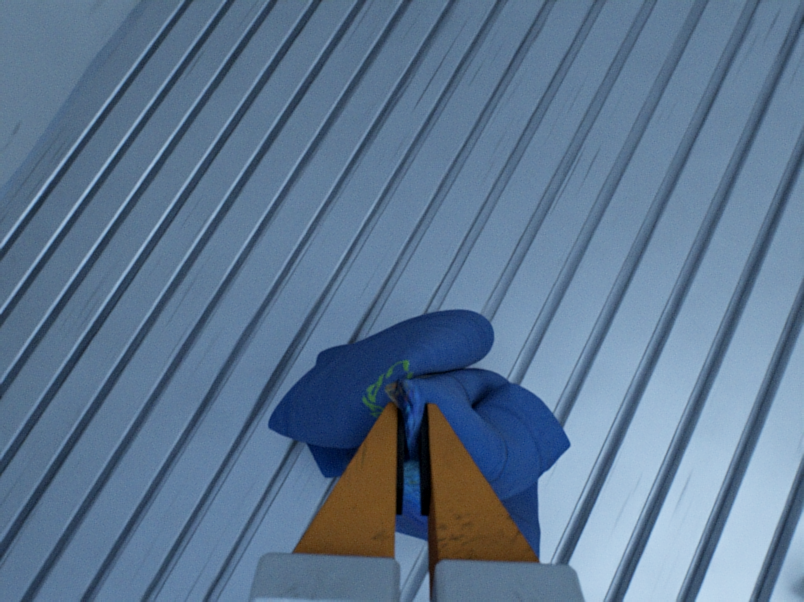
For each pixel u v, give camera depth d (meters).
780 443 0.387
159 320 0.459
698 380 0.415
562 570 0.106
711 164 0.449
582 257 0.438
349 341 0.439
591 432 0.401
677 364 0.408
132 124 0.516
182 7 0.555
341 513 0.123
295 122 0.499
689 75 0.473
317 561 0.106
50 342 0.463
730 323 0.424
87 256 0.483
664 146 0.457
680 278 0.438
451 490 0.131
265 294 0.456
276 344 0.443
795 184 0.437
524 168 0.464
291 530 0.403
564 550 0.392
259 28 0.532
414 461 0.157
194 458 0.424
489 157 0.470
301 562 0.106
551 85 0.497
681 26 0.487
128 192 0.496
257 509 0.417
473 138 0.490
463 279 0.443
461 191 0.464
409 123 0.487
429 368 0.219
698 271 0.426
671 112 0.465
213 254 0.471
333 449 0.408
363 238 0.474
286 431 0.374
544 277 0.436
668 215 0.440
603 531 0.382
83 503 0.427
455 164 0.485
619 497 0.387
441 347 0.239
